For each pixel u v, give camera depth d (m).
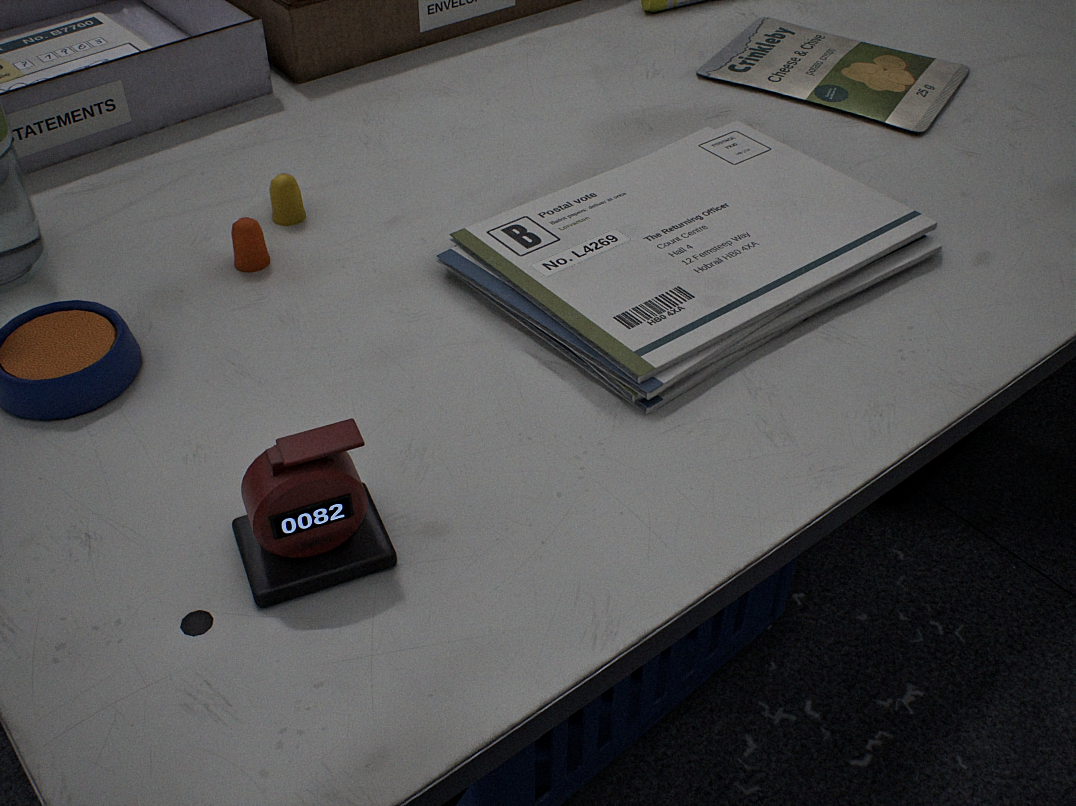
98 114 0.713
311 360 0.564
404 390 0.547
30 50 0.807
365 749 0.399
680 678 1.260
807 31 0.868
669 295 0.578
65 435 0.521
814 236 0.622
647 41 0.861
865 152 0.732
